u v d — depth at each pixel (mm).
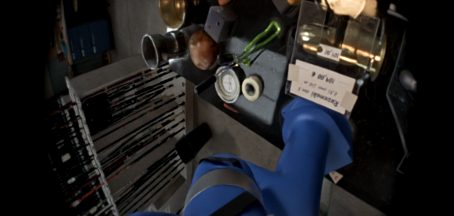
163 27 2209
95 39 2934
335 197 1492
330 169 346
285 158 271
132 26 2673
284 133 388
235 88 517
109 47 3216
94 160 1578
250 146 1930
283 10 315
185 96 2120
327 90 202
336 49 181
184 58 620
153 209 2548
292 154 268
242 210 106
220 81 542
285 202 204
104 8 3158
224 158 171
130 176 1996
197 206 116
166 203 2537
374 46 192
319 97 211
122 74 1494
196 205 118
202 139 2110
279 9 318
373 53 193
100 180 1836
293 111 359
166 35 544
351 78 183
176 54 521
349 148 311
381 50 188
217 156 194
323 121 327
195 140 2036
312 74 208
